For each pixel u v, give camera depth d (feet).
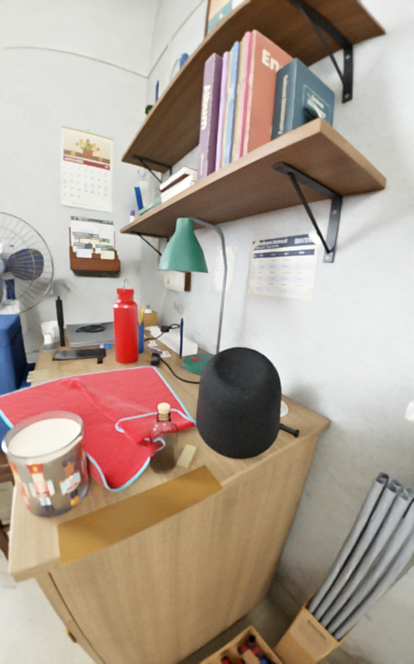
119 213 4.394
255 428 0.997
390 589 1.219
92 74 3.404
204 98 1.378
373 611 1.294
